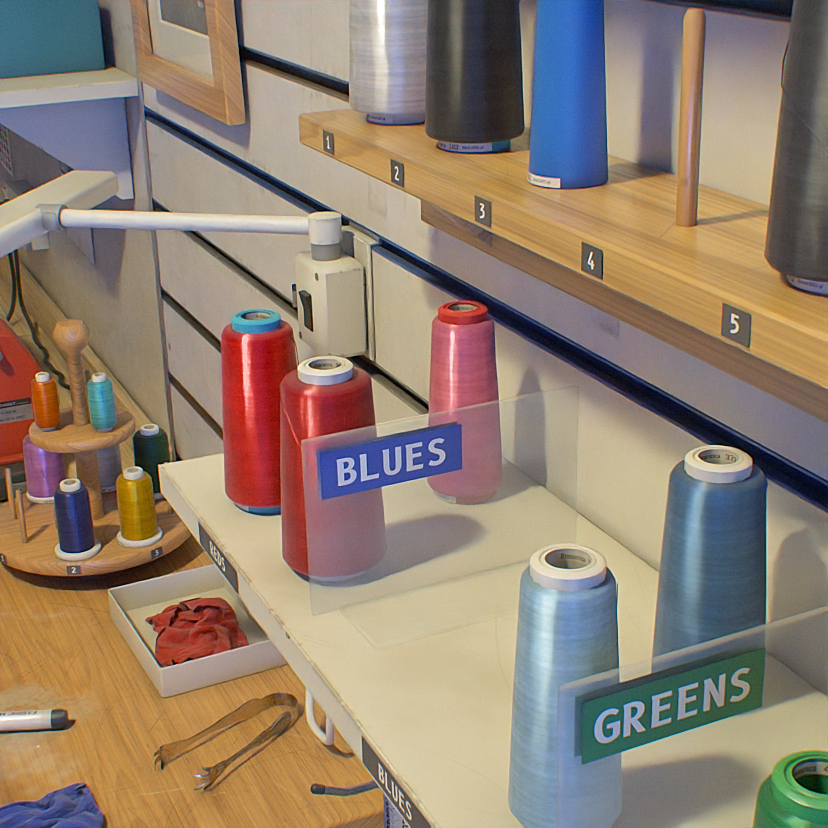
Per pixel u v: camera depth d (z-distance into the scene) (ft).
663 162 2.299
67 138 5.605
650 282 1.820
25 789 3.894
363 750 2.084
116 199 6.102
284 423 2.418
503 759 2.005
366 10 2.646
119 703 4.271
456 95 2.411
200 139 4.788
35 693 4.334
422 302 3.253
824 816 1.300
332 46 3.473
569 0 2.107
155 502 5.250
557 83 2.149
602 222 2.005
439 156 2.446
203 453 5.276
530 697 1.768
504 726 2.079
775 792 1.334
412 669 2.228
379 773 2.037
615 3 2.345
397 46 2.648
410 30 2.643
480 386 2.688
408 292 3.315
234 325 2.660
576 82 2.144
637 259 1.841
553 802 1.795
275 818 3.749
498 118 2.424
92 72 5.574
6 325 5.987
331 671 2.228
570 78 2.142
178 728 4.142
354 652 2.279
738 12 2.064
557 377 2.741
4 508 5.237
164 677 4.267
